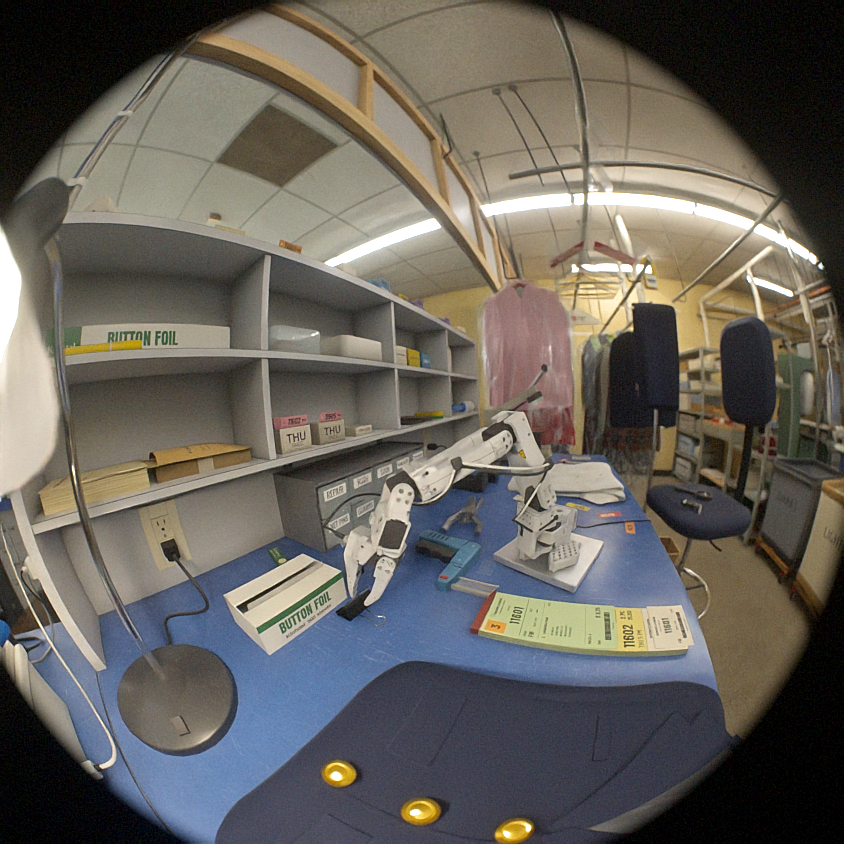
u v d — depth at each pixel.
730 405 0.533
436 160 0.859
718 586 0.698
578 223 1.704
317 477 0.503
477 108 0.685
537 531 0.334
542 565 0.362
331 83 0.281
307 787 0.066
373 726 0.129
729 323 0.455
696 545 1.161
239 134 0.678
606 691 0.111
